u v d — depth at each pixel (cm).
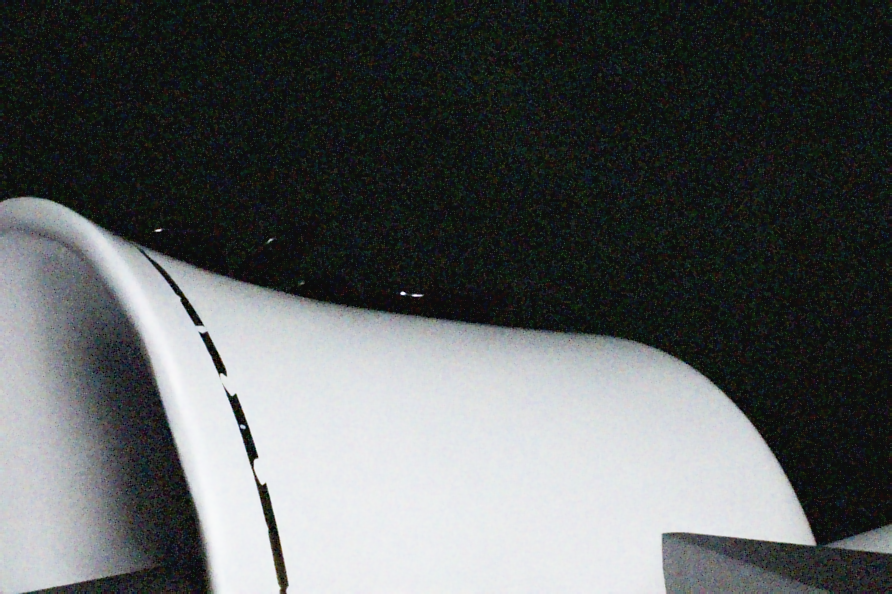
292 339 13.4
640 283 40.0
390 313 15.3
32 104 40.6
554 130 38.0
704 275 39.5
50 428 16.9
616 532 13.9
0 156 41.7
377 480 12.8
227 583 11.3
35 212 13.8
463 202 39.7
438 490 13.1
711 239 38.8
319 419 12.8
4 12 39.2
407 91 38.2
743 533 14.6
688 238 39.0
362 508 12.5
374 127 39.0
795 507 15.1
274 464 12.1
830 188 37.4
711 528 14.4
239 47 38.5
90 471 17.3
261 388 12.6
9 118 41.0
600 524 13.8
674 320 40.4
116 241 13.1
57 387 16.6
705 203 38.3
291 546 11.8
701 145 37.5
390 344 14.3
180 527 17.8
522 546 13.3
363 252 41.1
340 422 12.9
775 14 35.3
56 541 17.5
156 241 16.1
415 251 40.8
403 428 13.3
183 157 40.6
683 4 35.6
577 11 36.2
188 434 11.7
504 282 40.8
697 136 37.4
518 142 38.4
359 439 12.9
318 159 39.8
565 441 14.2
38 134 41.1
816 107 36.3
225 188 40.9
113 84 39.8
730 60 36.1
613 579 13.7
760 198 37.9
